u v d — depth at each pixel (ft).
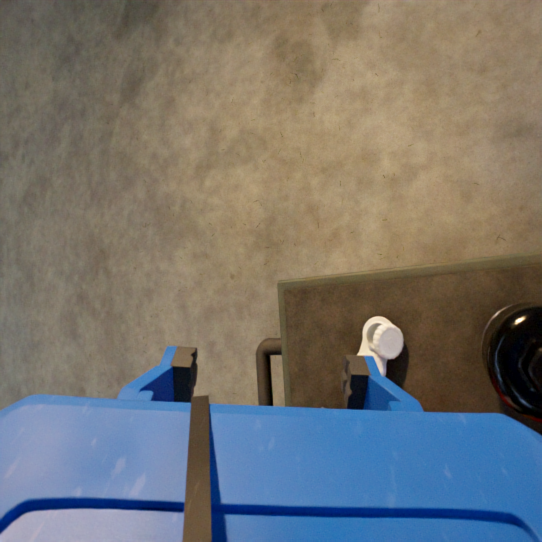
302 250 4.315
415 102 3.851
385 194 3.943
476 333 1.237
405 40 3.916
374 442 0.411
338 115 4.197
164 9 5.383
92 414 0.415
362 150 4.066
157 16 5.436
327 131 4.245
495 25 3.566
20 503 0.327
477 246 3.559
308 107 4.356
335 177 4.183
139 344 5.319
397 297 1.348
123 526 0.320
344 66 4.190
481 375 1.225
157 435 0.398
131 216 5.483
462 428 0.437
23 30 6.800
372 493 0.357
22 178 6.698
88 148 5.952
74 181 6.066
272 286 4.461
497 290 1.215
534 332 0.892
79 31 6.178
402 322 1.337
